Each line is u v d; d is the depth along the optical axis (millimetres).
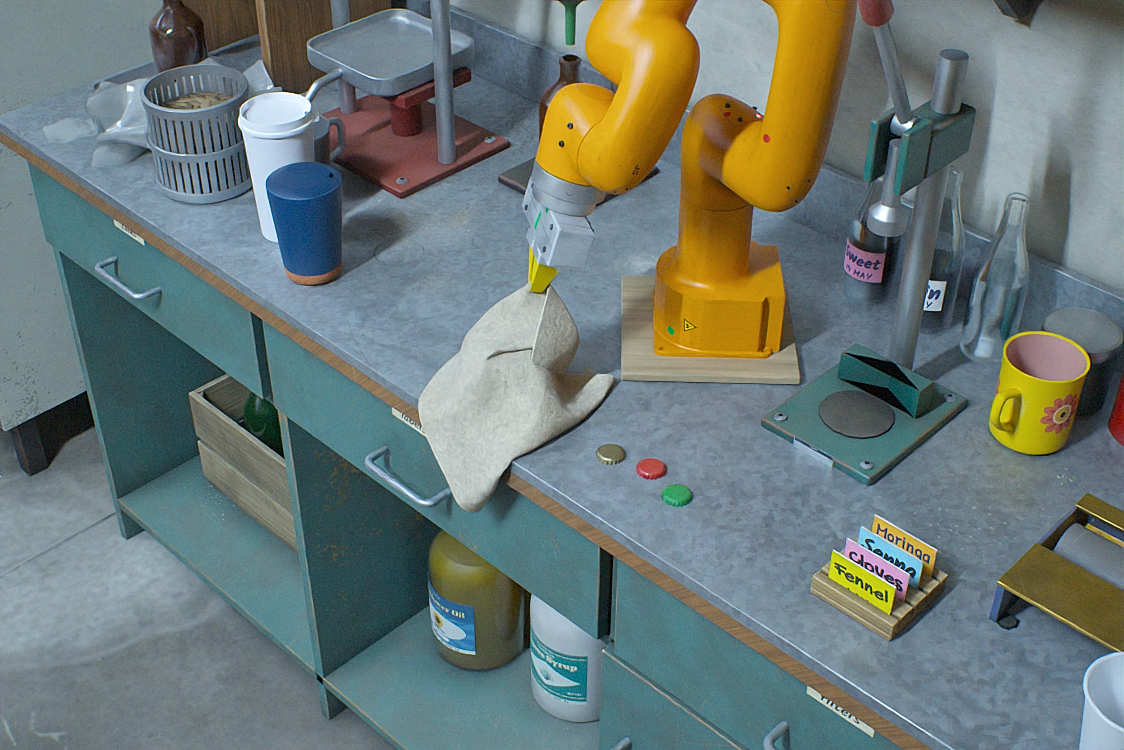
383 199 1930
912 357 1564
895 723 1258
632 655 1555
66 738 2279
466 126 2068
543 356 1531
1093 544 1333
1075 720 1244
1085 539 1338
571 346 1557
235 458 2471
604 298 1749
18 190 2462
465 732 2171
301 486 2023
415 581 2319
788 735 1418
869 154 1363
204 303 1926
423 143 2028
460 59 1949
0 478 2767
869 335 1692
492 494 1555
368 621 2274
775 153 1416
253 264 1805
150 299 2046
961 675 1285
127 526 2620
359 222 1884
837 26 1353
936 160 1382
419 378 1623
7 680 2372
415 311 1726
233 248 1834
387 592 2277
